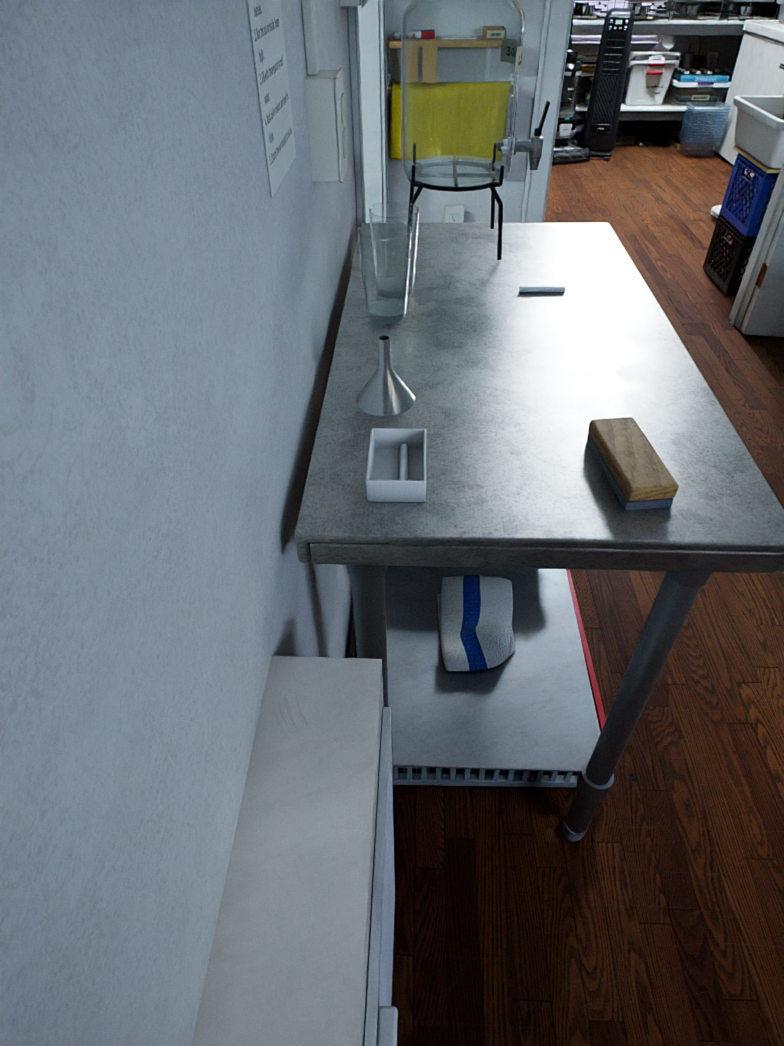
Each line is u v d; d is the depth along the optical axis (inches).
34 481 9.37
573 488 27.17
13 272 8.76
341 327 38.32
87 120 10.60
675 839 49.01
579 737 44.76
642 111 190.84
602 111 183.66
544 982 42.46
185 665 15.79
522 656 49.79
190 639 16.12
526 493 26.98
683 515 25.84
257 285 22.14
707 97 189.10
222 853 19.14
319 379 36.57
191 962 16.48
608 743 38.85
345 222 47.74
